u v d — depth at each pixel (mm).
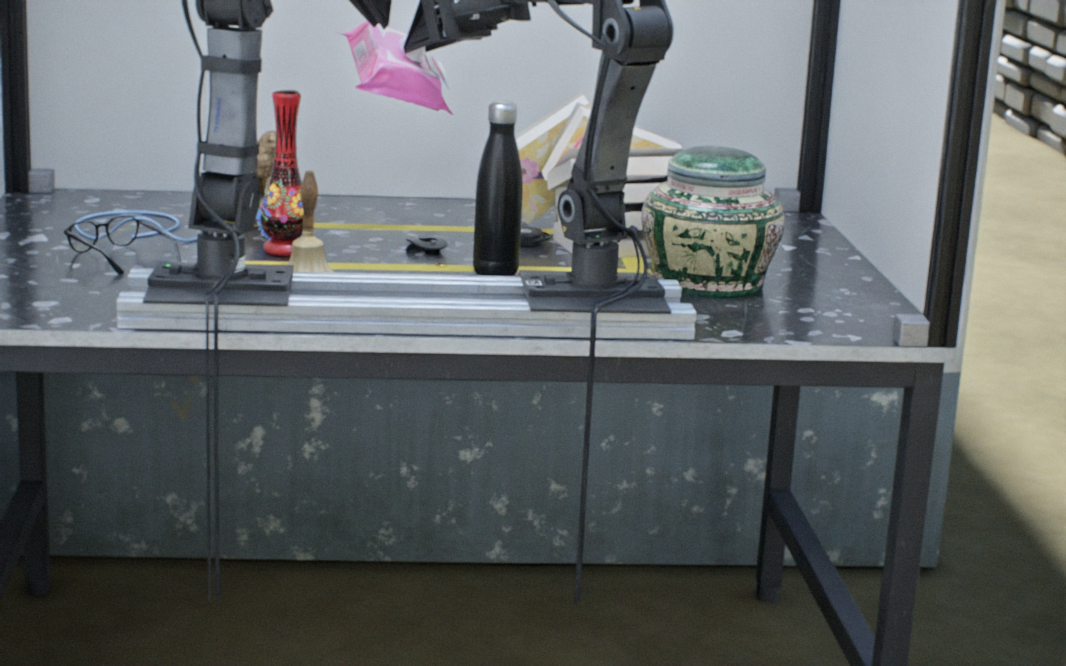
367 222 3028
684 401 3478
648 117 3210
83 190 3160
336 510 3495
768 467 3394
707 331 2519
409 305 2433
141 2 3081
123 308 2400
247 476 3462
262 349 2420
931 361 2500
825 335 2526
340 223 3013
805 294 2724
